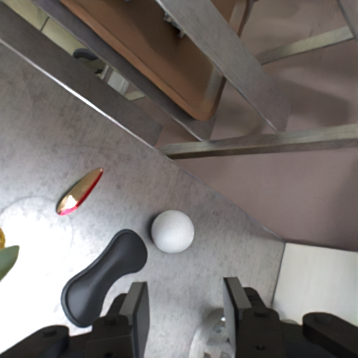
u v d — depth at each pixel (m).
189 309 0.392
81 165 0.301
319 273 0.488
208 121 0.686
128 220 0.335
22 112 0.267
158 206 0.362
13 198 0.261
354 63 0.665
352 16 0.332
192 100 0.649
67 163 0.292
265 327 0.106
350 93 0.641
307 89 0.714
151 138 0.797
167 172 0.371
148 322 0.155
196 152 0.665
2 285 0.255
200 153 0.663
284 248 0.541
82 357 0.108
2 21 0.576
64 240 0.289
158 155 0.363
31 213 0.271
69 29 0.482
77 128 0.299
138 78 0.566
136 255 0.334
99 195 0.313
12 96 0.262
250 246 0.478
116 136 0.327
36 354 0.098
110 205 0.321
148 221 0.352
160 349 0.362
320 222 0.568
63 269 0.288
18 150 0.264
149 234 0.353
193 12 0.418
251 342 0.088
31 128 0.271
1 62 0.257
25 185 0.268
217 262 0.428
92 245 0.308
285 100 0.570
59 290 0.286
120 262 0.321
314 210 0.584
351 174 0.569
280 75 0.785
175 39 0.620
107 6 0.521
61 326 0.114
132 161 0.339
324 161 0.613
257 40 0.901
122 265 0.323
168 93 0.582
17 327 0.262
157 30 0.590
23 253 0.266
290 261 0.524
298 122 0.691
